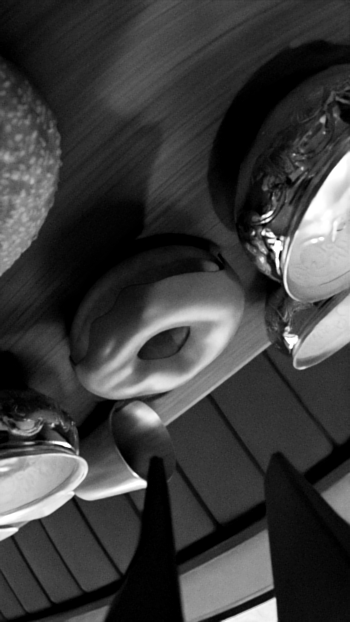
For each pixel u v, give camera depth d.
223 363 0.345
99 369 0.165
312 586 0.068
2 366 0.182
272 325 0.246
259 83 0.135
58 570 0.793
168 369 0.205
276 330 0.244
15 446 0.146
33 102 0.082
